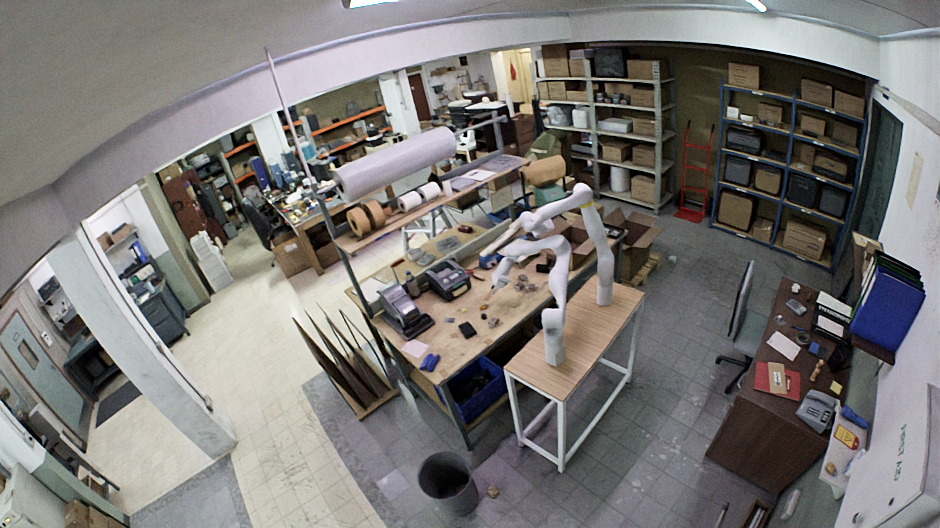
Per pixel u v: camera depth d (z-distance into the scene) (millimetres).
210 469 2454
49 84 319
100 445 2670
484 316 2174
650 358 2677
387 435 2613
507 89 11392
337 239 2037
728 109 3032
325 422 2800
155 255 4188
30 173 671
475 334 2097
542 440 2341
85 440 2671
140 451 2622
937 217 493
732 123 3318
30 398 1890
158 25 495
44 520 871
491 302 2308
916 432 293
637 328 2190
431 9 1932
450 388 2491
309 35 1600
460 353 2000
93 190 1410
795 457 1246
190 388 2376
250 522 2030
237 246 6803
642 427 2215
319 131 8154
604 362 2613
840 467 696
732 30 2159
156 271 4058
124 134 1452
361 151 9394
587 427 2338
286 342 3801
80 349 3097
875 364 904
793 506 1070
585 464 2112
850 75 1798
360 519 2046
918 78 505
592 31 3314
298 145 1747
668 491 1782
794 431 1224
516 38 3110
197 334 4328
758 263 3211
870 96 1551
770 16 1776
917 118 587
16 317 2064
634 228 3425
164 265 4333
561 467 2035
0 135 260
